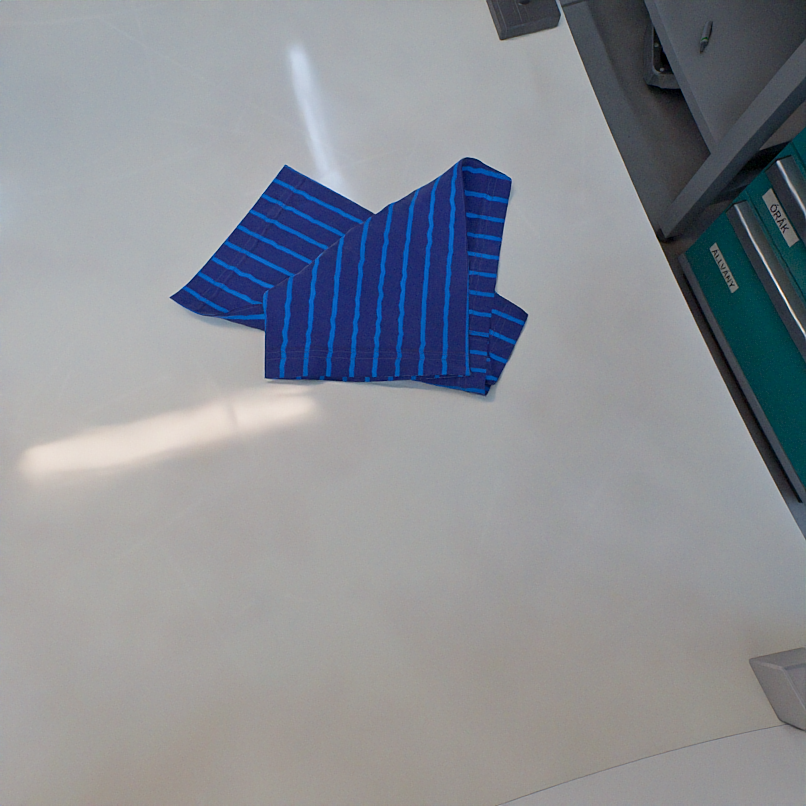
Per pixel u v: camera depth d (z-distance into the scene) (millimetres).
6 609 432
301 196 538
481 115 573
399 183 549
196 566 443
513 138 567
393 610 438
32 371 483
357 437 476
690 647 438
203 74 575
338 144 559
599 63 1515
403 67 587
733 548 460
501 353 499
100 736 411
